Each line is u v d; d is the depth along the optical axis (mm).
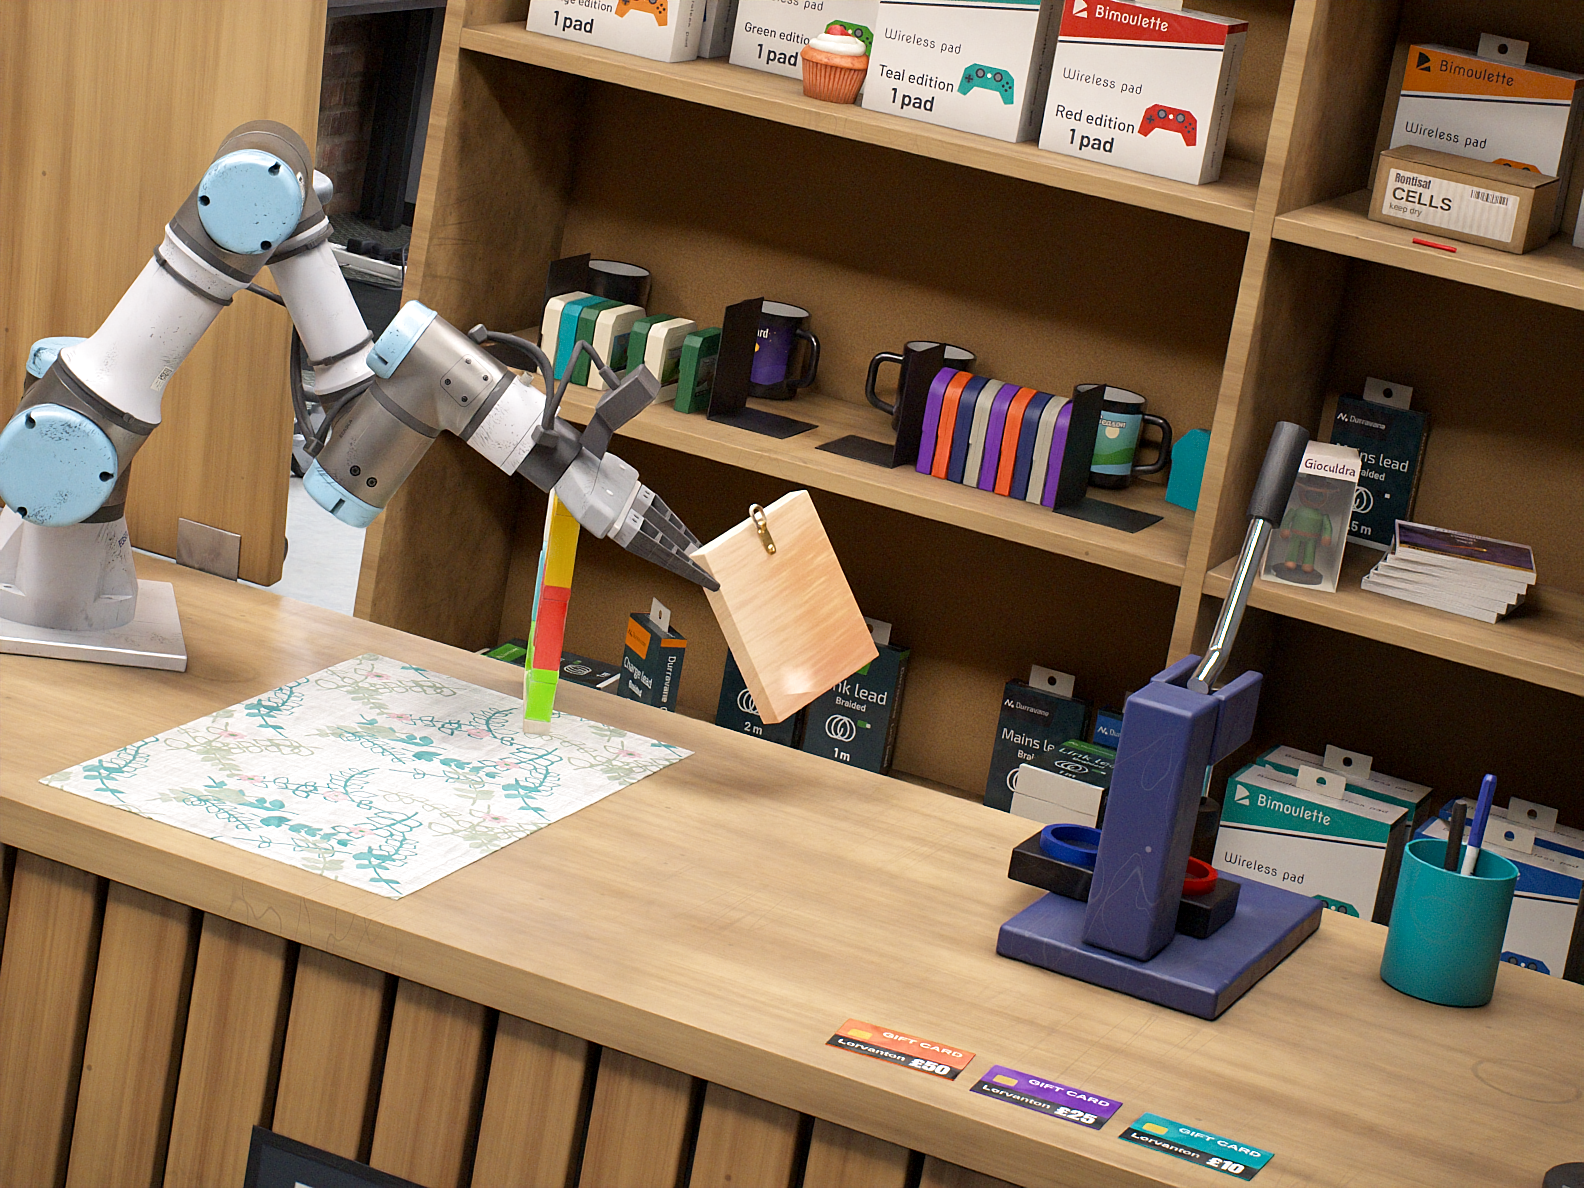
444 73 4415
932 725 4626
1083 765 4361
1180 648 4134
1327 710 4430
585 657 4662
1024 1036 2681
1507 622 4121
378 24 10041
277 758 2979
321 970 2727
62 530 3158
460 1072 2691
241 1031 2759
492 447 3035
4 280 3451
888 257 4588
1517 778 4350
